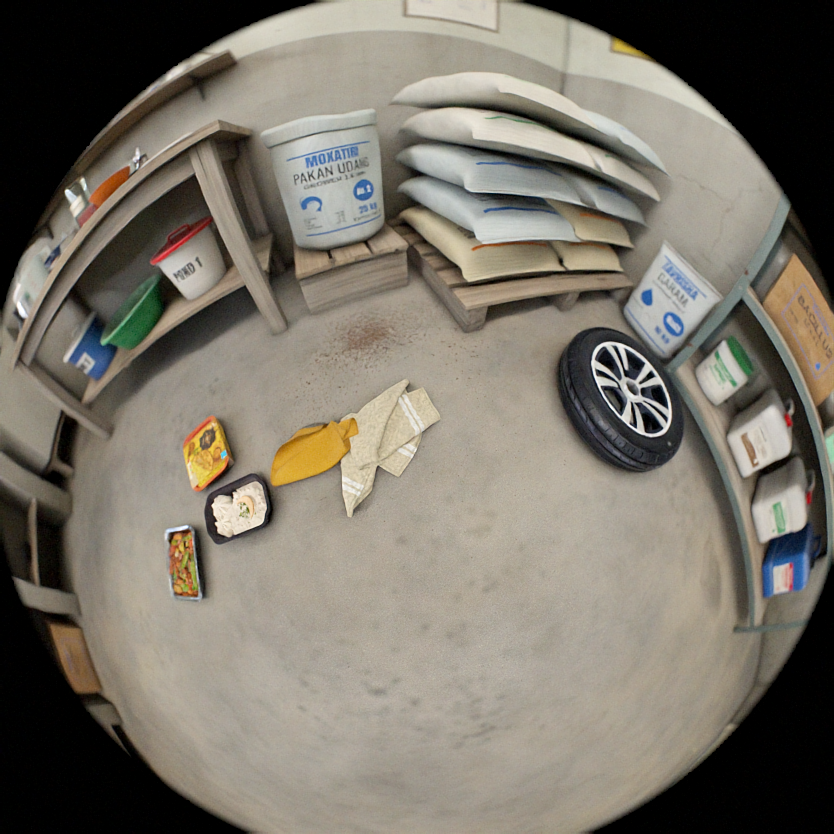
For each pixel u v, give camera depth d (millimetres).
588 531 531
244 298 958
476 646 431
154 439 648
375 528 552
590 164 361
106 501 520
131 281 574
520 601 472
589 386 573
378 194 629
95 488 535
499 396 696
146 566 449
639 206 600
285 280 991
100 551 418
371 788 203
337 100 413
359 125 377
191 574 441
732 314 425
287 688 363
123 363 541
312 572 505
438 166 494
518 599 475
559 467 606
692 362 614
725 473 441
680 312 582
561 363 677
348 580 500
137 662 253
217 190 321
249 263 554
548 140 319
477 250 671
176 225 548
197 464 566
